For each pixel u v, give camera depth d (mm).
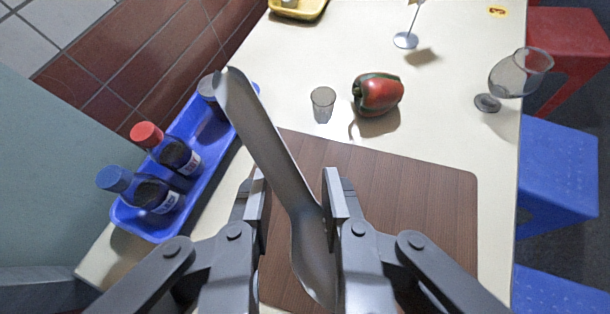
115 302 59
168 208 342
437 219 345
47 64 276
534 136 682
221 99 88
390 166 385
